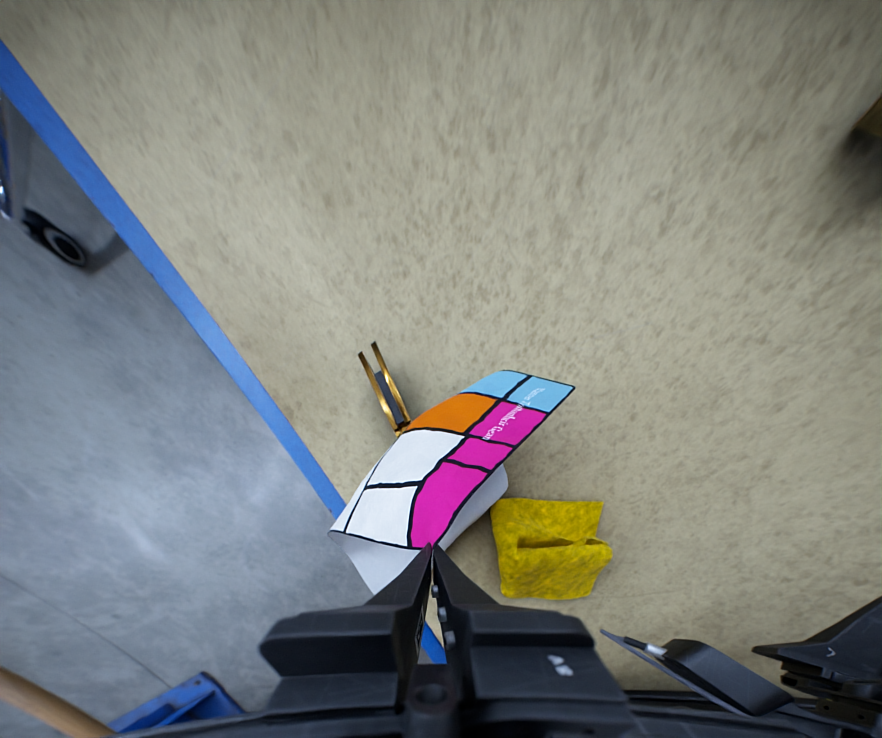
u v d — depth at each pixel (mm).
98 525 1211
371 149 223
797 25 213
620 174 222
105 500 1181
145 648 1373
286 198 231
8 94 352
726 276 234
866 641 233
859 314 241
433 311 239
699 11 211
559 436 261
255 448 1094
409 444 176
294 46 218
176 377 1046
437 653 508
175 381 1050
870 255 234
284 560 1225
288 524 1176
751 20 212
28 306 1030
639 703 317
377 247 232
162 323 1009
